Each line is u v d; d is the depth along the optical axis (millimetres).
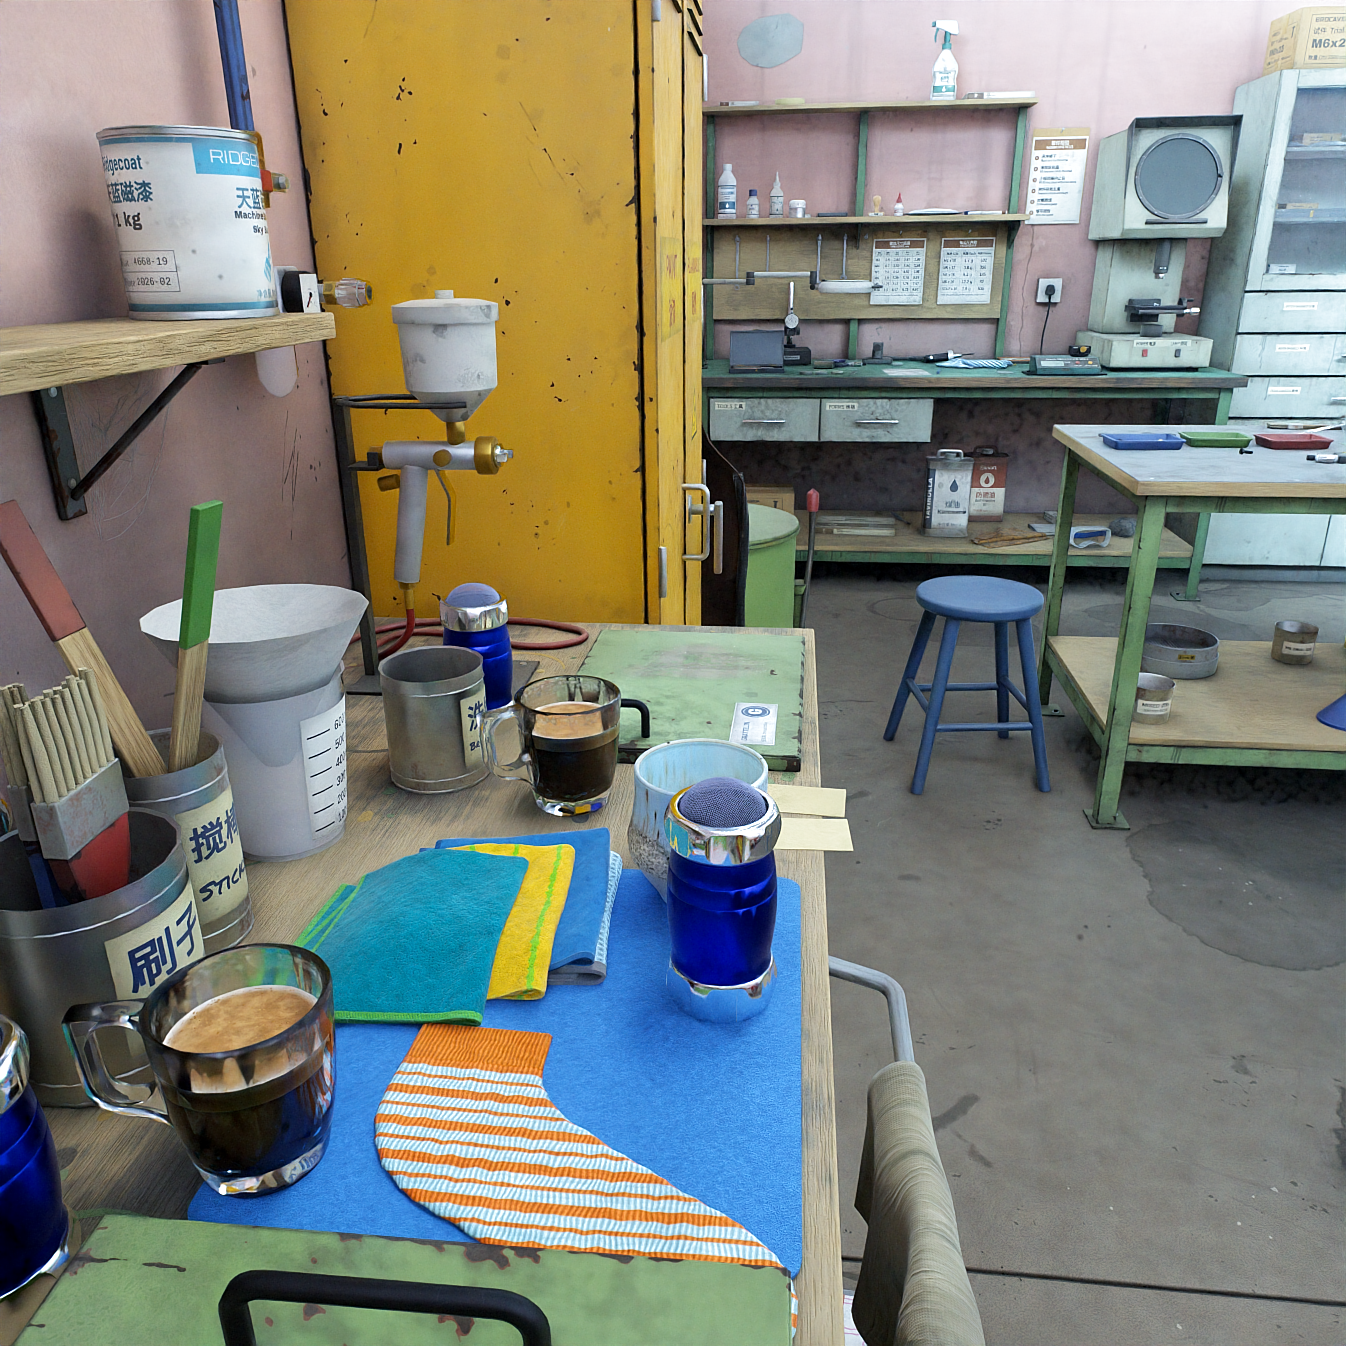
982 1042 1739
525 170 1112
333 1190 483
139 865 597
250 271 786
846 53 4002
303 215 1149
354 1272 384
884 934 2018
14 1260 410
